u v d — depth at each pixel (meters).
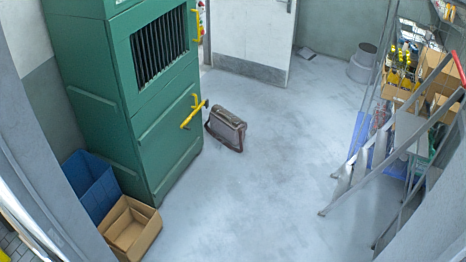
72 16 1.396
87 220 1.269
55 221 1.058
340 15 3.713
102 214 2.069
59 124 1.947
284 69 3.405
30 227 1.452
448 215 0.277
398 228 1.595
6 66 0.719
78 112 1.962
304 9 3.909
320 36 4.043
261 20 3.159
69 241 1.160
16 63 1.477
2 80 0.720
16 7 1.342
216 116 2.861
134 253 1.890
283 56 3.309
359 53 3.535
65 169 2.050
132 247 1.862
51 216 1.033
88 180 2.325
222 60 3.728
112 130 1.869
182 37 2.132
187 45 2.052
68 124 2.030
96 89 1.679
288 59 3.302
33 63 1.596
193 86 2.233
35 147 0.909
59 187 1.061
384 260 0.457
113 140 1.942
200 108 2.510
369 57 3.457
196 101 2.290
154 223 2.066
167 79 1.936
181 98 2.127
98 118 1.868
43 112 1.783
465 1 0.070
